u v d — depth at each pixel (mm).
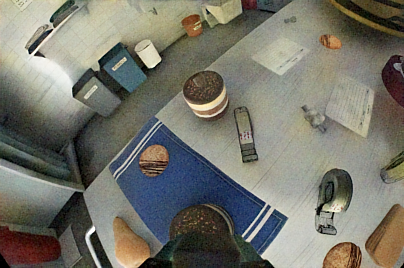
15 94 1041
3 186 631
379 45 292
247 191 244
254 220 218
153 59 1963
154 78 1948
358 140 219
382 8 256
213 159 294
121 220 258
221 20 2149
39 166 1023
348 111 249
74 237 1129
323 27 391
